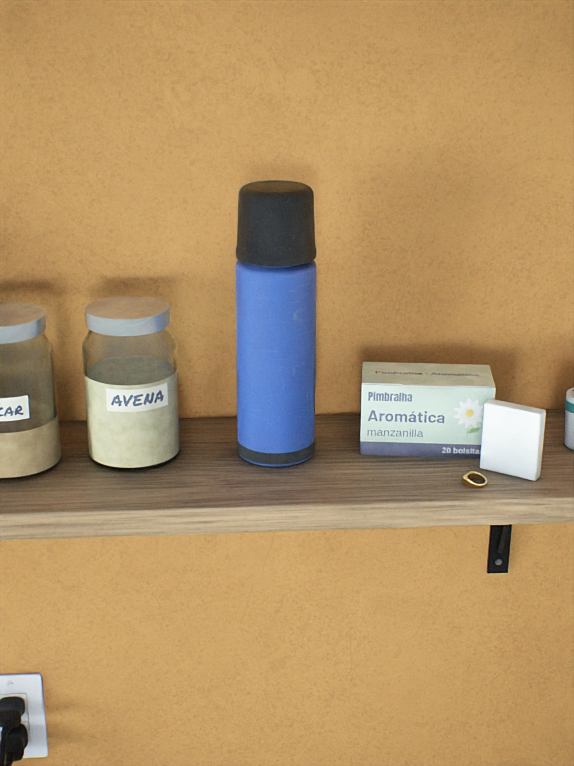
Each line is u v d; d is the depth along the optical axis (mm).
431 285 1222
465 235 1206
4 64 1115
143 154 1154
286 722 1405
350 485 1098
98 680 1366
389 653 1380
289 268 1073
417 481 1106
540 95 1160
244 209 1061
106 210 1171
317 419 1249
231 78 1134
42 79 1122
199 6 1108
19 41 1108
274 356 1092
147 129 1146
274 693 1389
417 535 1327
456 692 1407
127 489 1089
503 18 1131
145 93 1133
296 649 1370
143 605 1335
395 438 1154
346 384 1255
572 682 1413
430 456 1158
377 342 1241
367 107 1153
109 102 1134
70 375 1230
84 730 1389
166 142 1151
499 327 1244
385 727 1418
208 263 1198
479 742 1435
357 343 1240
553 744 1444
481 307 1235
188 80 1132
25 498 1071
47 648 1346
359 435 1209
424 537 1328
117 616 1337
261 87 1139
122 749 1403
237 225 1083
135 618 1340
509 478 1113
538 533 1337
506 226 1205
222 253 1195
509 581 1357
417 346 1246
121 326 1075
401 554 1334
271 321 1080
